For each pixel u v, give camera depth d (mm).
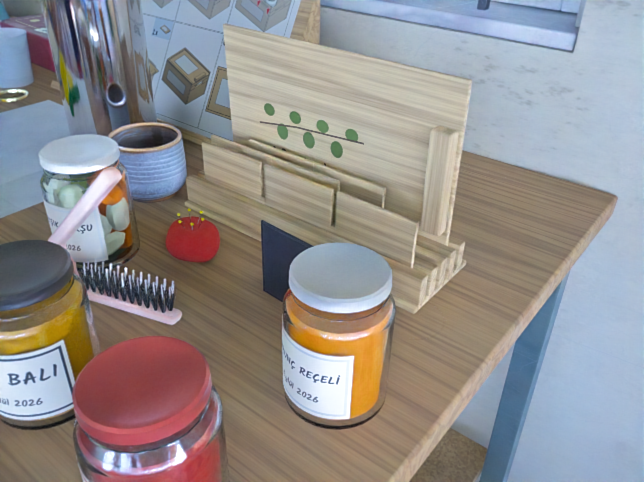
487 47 750
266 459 391
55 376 386
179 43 846
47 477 377
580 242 629
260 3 770
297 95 586
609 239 755
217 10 809
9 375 375
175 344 320
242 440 403
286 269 505
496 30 737
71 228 497
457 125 491
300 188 569
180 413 281
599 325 814
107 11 651
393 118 527
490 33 743
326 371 379
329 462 390
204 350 476
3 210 653
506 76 750
